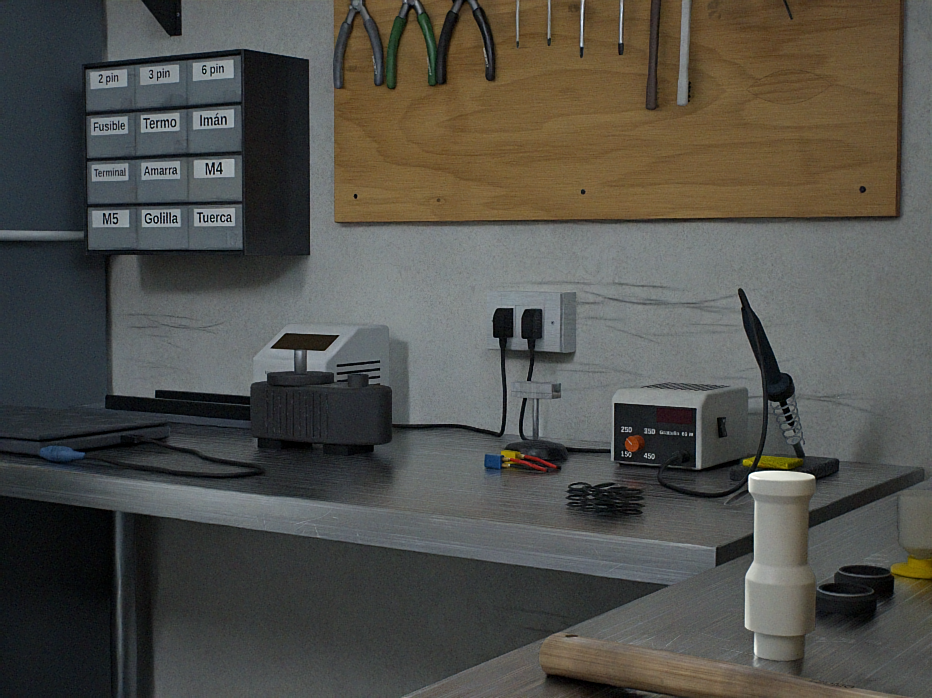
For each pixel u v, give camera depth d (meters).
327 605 2.376
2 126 2.392
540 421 2.143
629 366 2.060
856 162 1.853
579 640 0.918
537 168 2.102
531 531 1.435
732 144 1.941
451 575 2.242
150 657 2.598
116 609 2.522
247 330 2.436
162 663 2.583
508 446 1.897
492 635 2.208
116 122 2.363
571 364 2.110
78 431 1.945
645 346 2.045
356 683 2.352
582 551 1.406
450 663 2.252
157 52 2.512
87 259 2.549
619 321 2.065
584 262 2.090
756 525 0.969
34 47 2.439
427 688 0.901
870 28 1.835
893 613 1.090
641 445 1.804
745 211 1.937
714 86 1.951
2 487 1.850
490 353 2.183
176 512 1.690
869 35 1.836
